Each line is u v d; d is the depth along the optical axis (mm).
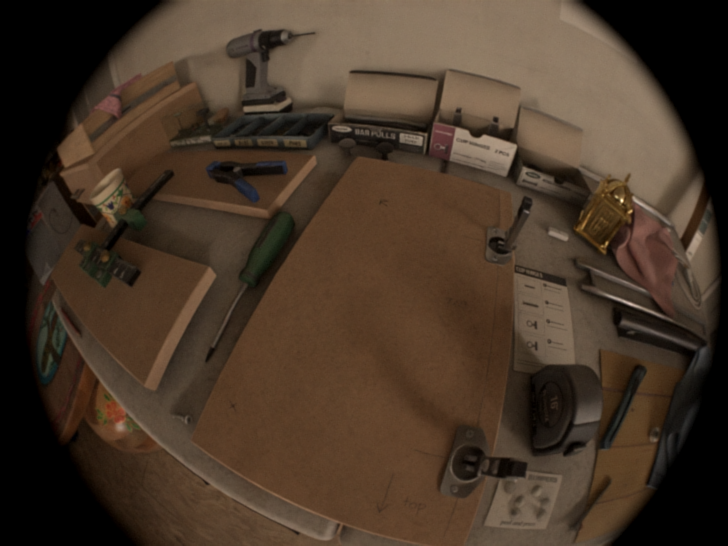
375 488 171
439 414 203
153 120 486
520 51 353
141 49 426
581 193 367
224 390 212
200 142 528
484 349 234
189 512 609
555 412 169
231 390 212
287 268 287
